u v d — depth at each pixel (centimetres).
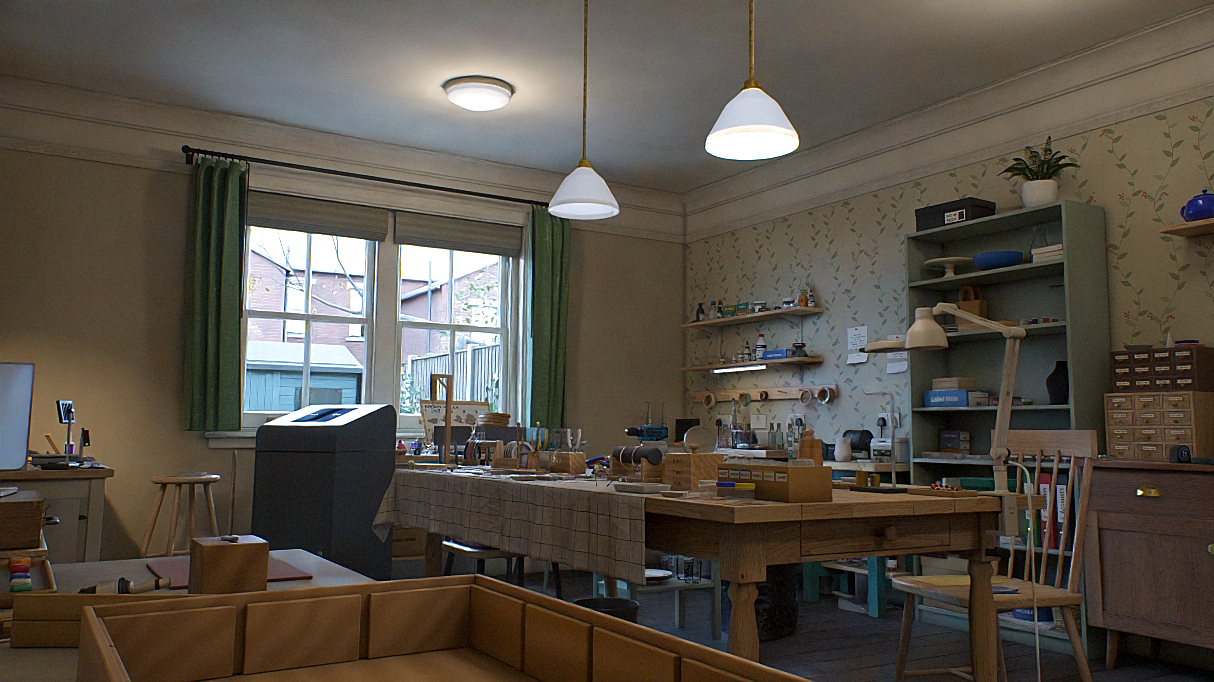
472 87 461.3
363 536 386.7
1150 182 408.7
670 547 209.6
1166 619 351.3
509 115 516.1
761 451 518.0
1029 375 447.7
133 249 502.6
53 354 479.8
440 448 384.2
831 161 568.0
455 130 542.8
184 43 427.0
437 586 53.5
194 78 468.8
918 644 410.4
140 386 498.6
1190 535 345.3
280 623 48.6
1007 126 469.6
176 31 414.4
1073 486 403.0
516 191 624.3
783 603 422.7
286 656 48.6
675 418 675.5
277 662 48.4
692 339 678.3
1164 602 352.2
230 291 509.3
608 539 216.3
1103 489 374.8
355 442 383.8
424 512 314.6
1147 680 358.2
